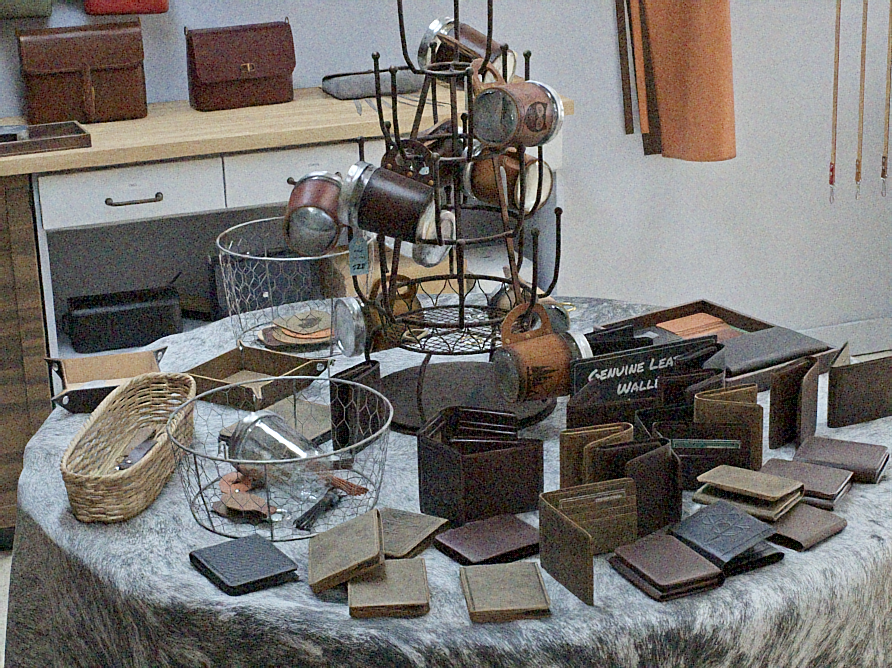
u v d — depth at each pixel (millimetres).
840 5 4814
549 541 2089
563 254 4407
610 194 4852
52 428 2571
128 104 4151
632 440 2245
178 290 4488
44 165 3863
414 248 2626
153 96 4348
